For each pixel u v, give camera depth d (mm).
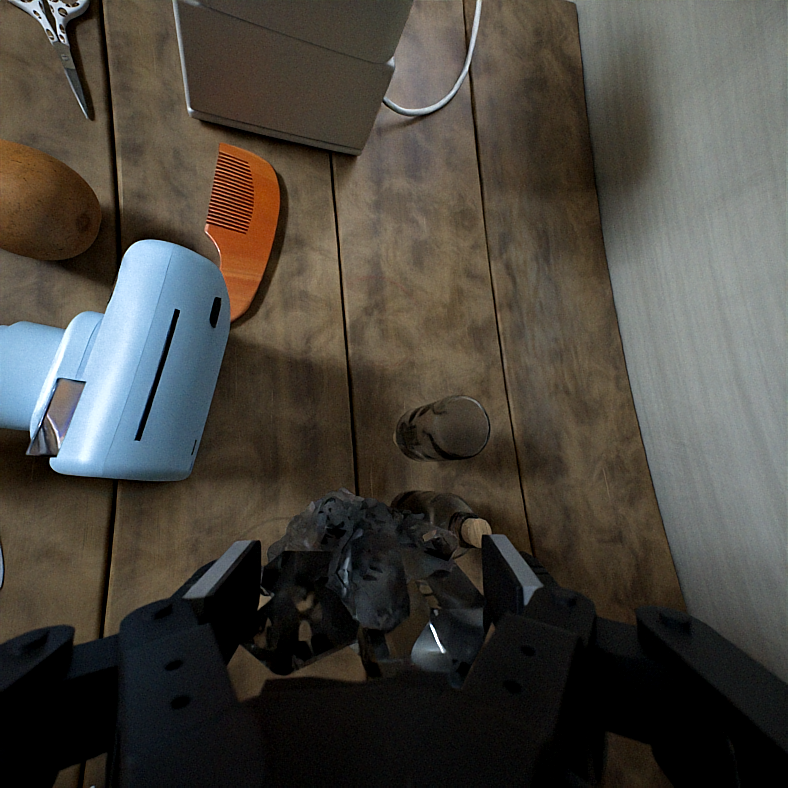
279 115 339
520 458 389
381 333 365
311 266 354
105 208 310
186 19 275
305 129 352
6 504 262
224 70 304
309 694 73
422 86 432
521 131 469
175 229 322
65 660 91
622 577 400
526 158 465
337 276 360
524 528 376
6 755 86
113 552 273
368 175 391
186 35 283
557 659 71
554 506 391
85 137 315
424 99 430
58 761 88
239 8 270
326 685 76
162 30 350
